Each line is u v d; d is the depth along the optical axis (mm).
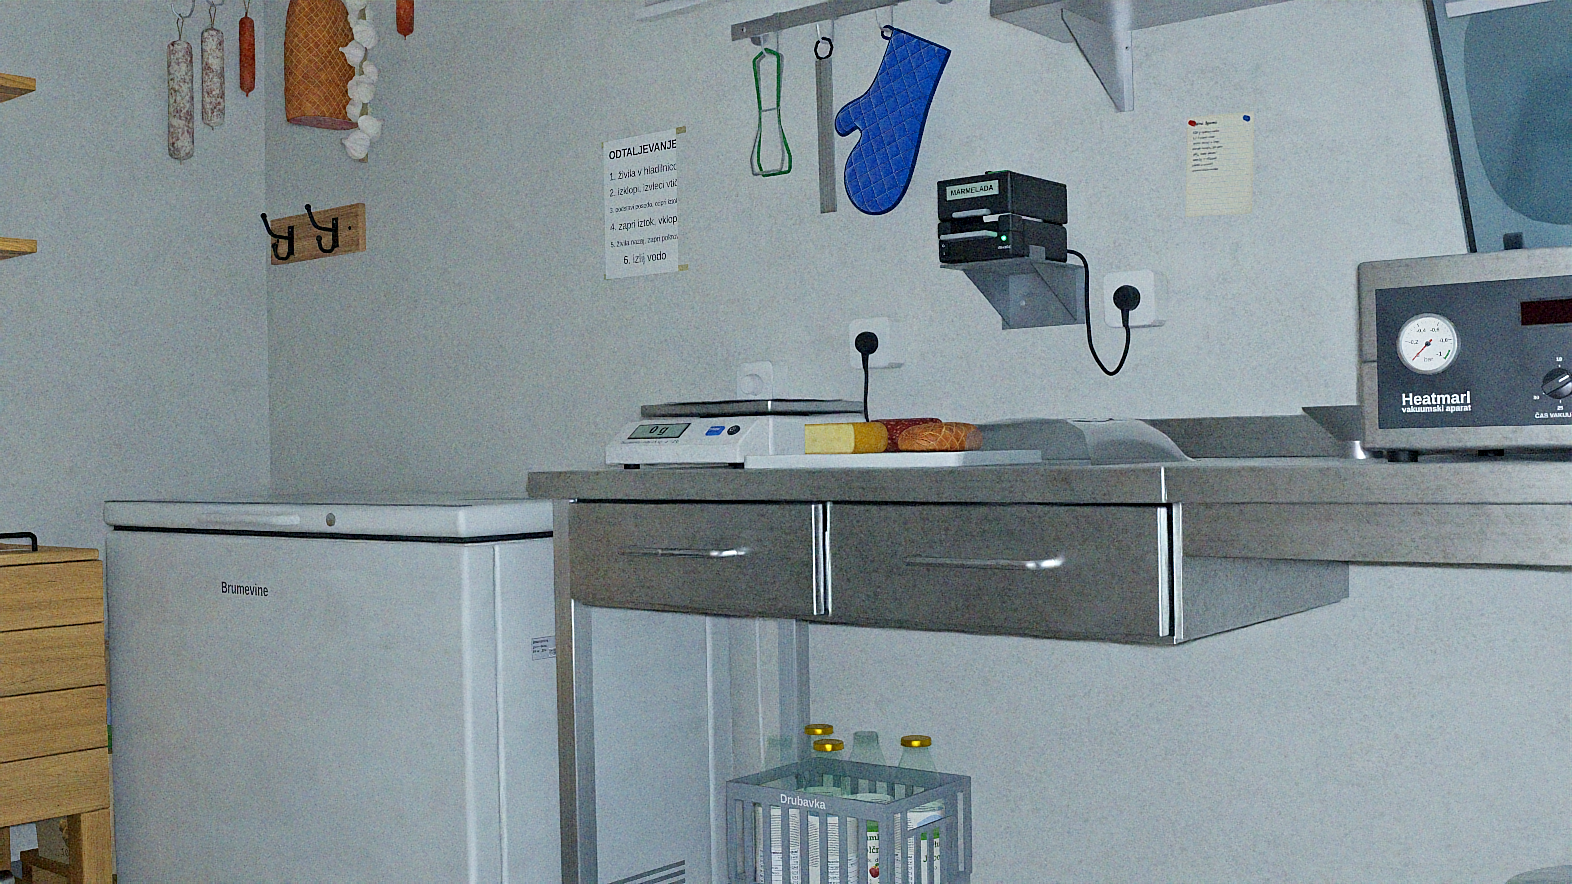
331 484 3719
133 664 3023
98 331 3539
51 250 3456
